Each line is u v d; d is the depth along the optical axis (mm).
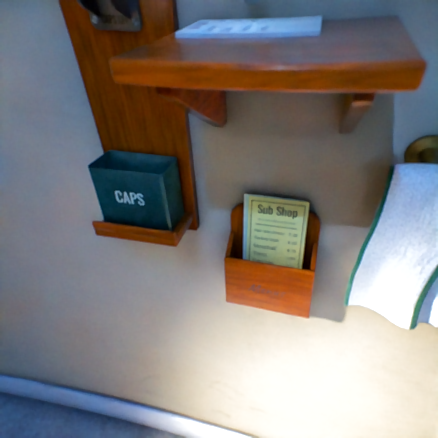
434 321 522
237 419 987
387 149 475
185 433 1084
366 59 249
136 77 290
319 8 412
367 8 401
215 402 972
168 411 1071
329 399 820
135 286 790
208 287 727
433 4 388
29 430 1151
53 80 555
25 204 730
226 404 962
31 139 631
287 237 571
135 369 991
